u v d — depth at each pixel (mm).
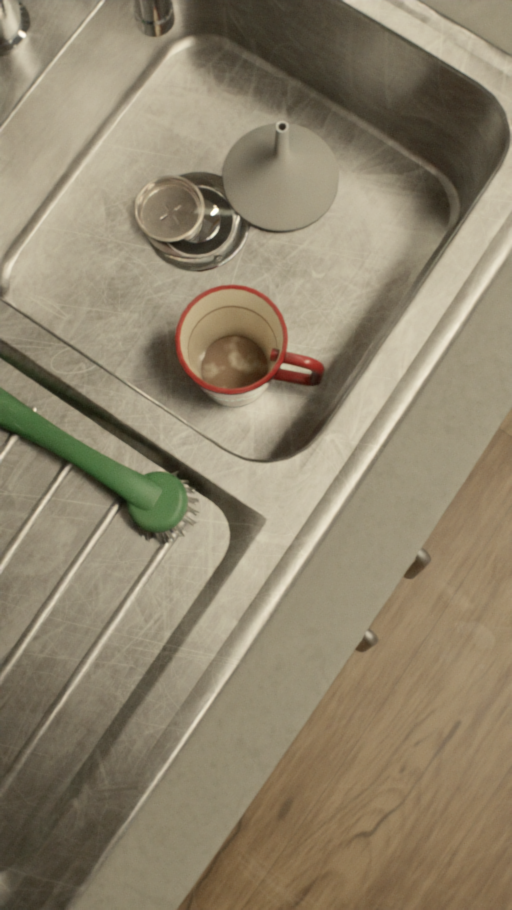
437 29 1073
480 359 1027
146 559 1007
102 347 1195
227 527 1010
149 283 1205
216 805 971
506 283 1037
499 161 1063
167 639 996
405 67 1107
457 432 1018
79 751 982
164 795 973
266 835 1839
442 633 1886
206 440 1015
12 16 1038
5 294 1203
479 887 1823
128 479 976
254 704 984
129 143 1229
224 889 1826
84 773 976
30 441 1022
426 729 1863
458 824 1839
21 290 1205
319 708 1869
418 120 1170
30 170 1151
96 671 993
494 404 1021
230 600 995
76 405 1025
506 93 1063
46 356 1027
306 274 1206
